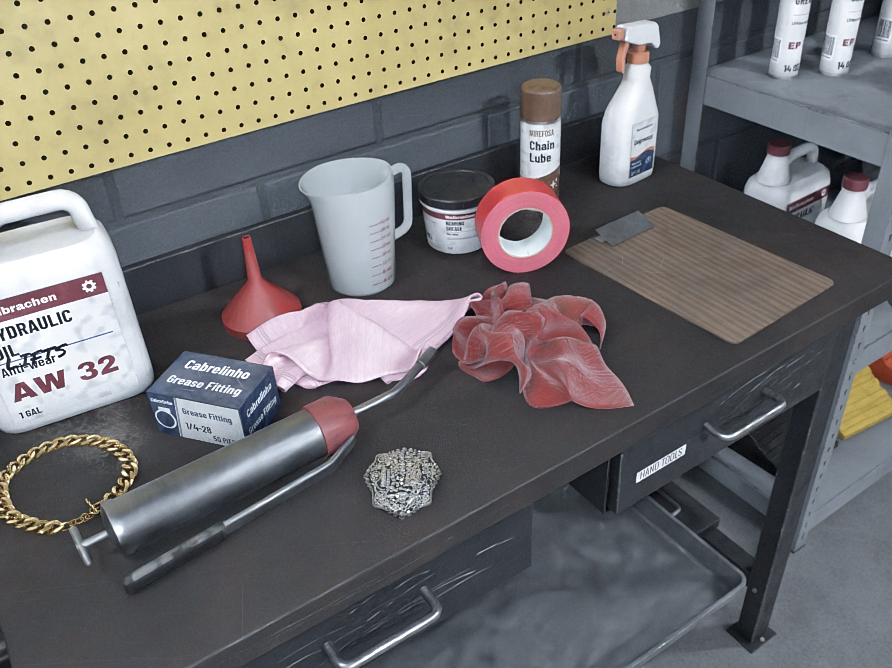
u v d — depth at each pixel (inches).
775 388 46.71
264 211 49.00
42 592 31.41
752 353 41.29
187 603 30.71
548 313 41.04
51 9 37.16
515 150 56.99
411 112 51.59
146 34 39.95
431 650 58.48
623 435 37.52
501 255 47.66
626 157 55.52
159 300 47.11
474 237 50.05
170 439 38.18
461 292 47.14
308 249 51.21
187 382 37.57
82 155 40.86
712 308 44.43
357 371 40.93
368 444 37.28
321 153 49.36
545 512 68.41
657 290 46.11
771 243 49.93
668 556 64.13
